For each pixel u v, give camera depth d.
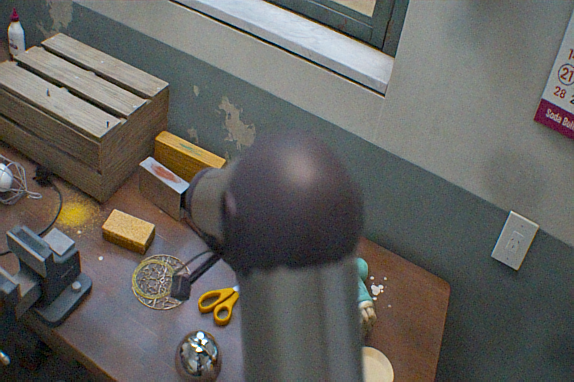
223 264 1.110
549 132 0.984
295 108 1.229
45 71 1.214
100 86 1.217
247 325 0.308
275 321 0.293
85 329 0.905
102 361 0.867
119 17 1.359
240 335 0.982
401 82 1.088
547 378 1.209
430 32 1.018
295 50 1.173
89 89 1.196
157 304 0.989
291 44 1.171
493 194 1.093
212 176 0.539
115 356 0.881
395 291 1.166
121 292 0.989
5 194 1.103
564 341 1.148
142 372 0.872
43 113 1.109
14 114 1.156
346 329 0.301
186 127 1.405
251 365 0.308
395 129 1.138
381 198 1.222
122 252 1.066
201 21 1.249
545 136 0.991
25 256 0.848
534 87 0.965
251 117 1.296
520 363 1.228
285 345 0.291
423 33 1.025
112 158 1.140
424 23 1.016
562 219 1.041
